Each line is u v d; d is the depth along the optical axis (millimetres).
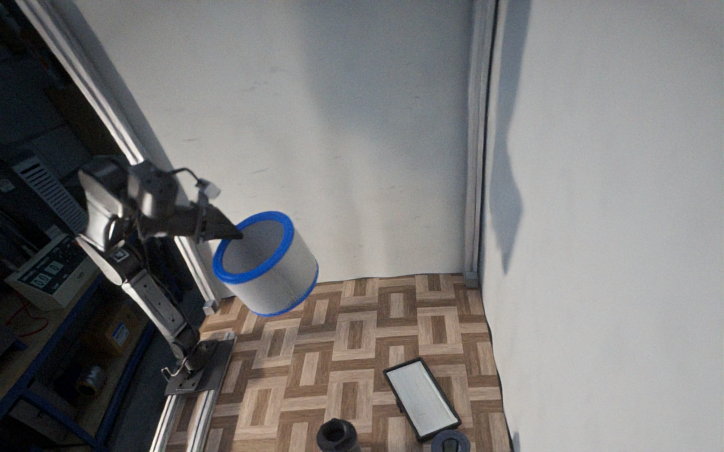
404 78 696
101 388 1905
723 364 200
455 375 994
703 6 198
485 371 995
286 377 1030
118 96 710
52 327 1421
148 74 685
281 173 881
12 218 1574
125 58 671
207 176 860
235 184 890
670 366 260
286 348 1087
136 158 776
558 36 366
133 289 750
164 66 675
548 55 392
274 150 821
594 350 403
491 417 924
